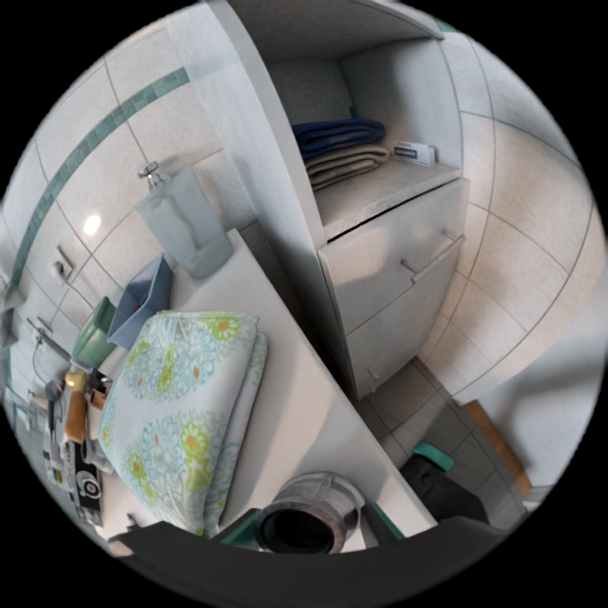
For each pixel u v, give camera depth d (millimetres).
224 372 119
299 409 128
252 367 143
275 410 133
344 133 235
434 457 427
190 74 138
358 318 303
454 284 447
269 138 127
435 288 414
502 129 90
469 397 533
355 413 117
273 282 603
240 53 54
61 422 175
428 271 239
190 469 78
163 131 223
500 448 367
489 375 398
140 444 92
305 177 155
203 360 133
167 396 122
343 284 236
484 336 395
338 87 280
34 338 185
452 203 246
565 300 100
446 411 643
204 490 74
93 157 155
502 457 327
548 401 164
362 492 78
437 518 251
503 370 332
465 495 262
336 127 227
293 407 131
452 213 263
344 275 227
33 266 139
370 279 256
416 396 751
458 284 432
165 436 95
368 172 284
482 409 552
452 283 454
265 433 123
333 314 303
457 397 620
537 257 160
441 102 149
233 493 93
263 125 118
